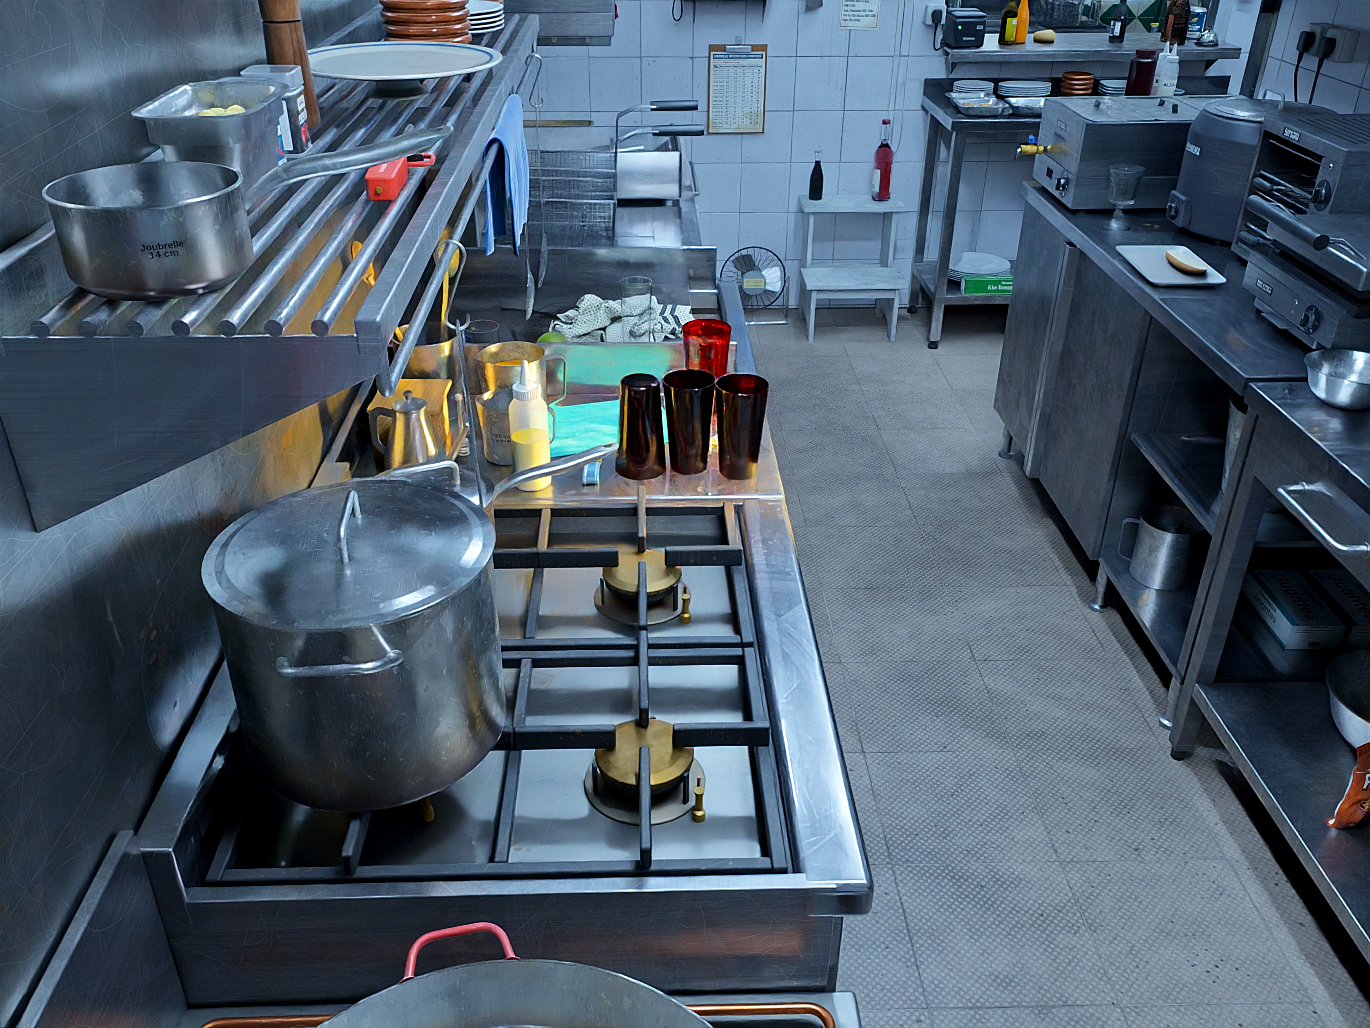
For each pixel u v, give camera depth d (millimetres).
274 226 1087
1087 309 3000
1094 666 2867
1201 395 2776
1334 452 1924
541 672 1542
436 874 1171
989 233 4902
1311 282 2301
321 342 884
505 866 1179
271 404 908
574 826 1302
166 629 1216
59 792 993
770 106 4619
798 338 4746
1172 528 2909
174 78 1260
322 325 875
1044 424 3292
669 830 1297
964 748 2608
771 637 1526
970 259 4780
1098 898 2242
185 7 1295
